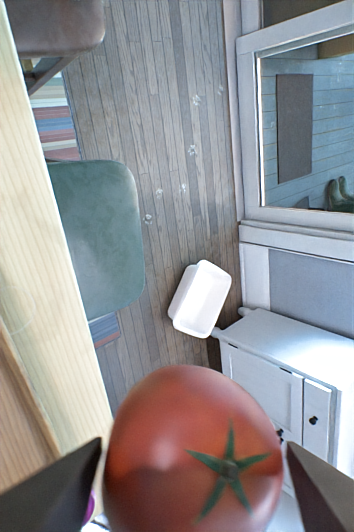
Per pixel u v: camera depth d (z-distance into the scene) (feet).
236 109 5.995
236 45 5.648
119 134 4.667
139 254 2.738
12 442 1.380
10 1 1.826
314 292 6.036
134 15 4.457
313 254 5.712
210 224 6.191
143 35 4.596
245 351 5.927
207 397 0.367
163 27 4.764
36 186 1.258
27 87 3.250
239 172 6.385
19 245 1.262
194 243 6.027
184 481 0.329
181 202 5.637
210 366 7.063
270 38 5.205
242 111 5.986
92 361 1.577
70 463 0.335
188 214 5.793
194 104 5.393
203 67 5.357
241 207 6.631
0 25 1.086
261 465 0.364
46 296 1.370
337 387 4.725
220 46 5.491
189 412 0.354
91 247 2.425
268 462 0.368
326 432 5.152
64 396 1.519
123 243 2.602
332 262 5.590
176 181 5.478
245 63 5.640
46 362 1.429
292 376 5.272
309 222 5.772
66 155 4.242
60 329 1.439
